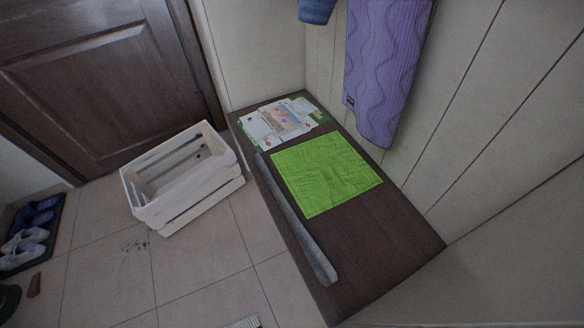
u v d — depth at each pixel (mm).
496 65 267
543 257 84
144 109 1111
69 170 1094
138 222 1034
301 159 676
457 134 370
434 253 477
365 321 251
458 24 291
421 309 148
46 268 863
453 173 409
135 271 875
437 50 341
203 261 916
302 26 719
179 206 925
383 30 339
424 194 510
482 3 249
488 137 317
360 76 507
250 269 897
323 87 781
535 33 212
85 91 895
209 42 620
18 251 868
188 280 860
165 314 769
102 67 869
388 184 610
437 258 405
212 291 835
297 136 741
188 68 1083
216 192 1055
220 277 873
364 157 676
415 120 455
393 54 351
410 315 152
